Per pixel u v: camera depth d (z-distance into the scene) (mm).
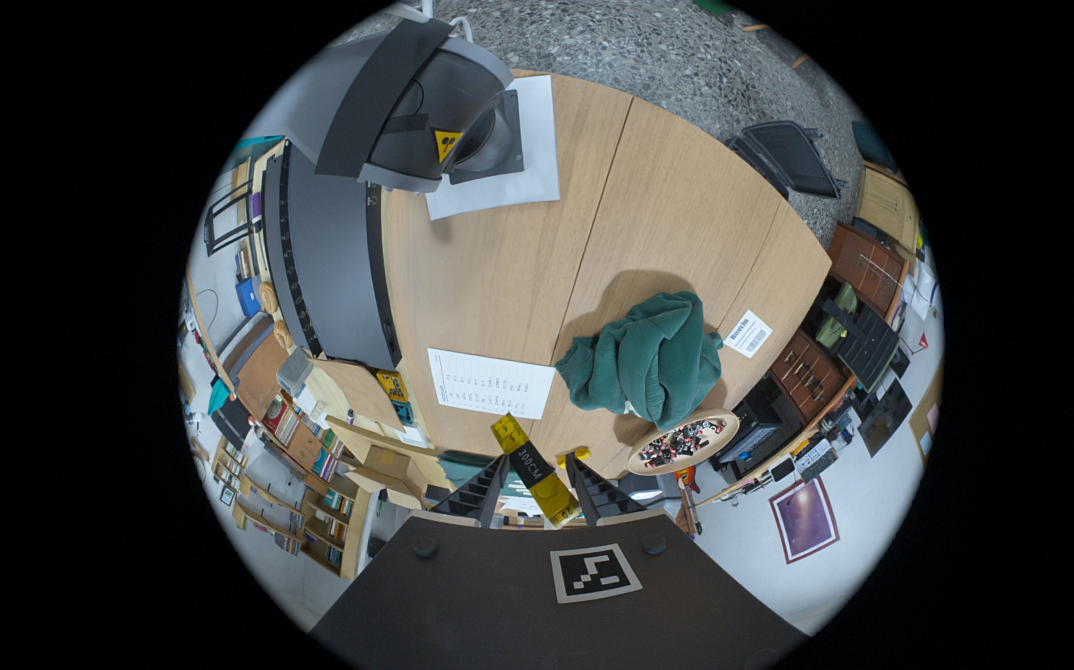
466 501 84
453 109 59
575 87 131
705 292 288
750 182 181
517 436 158
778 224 209
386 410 474
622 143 174
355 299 265
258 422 606
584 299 293
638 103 140
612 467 649
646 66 409
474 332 318
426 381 380
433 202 194
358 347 323
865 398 597
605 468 650
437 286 270
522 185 194
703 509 2377
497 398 408
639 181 201
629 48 345
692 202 211
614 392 303
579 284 280
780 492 1388
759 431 1265
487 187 192
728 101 442
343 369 360
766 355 377
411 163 71
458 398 407
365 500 1701
